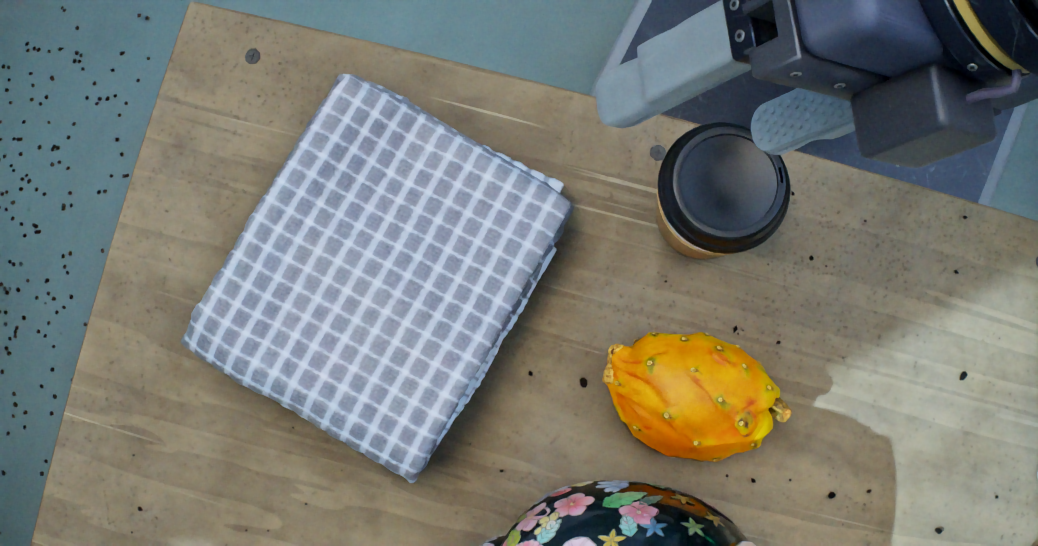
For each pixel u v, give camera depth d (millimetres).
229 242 696
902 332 686
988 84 375
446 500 676
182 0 1656
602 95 435
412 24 1648
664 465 678
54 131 1633
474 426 681
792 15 349
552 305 690
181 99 708
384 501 676
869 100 372
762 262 692
